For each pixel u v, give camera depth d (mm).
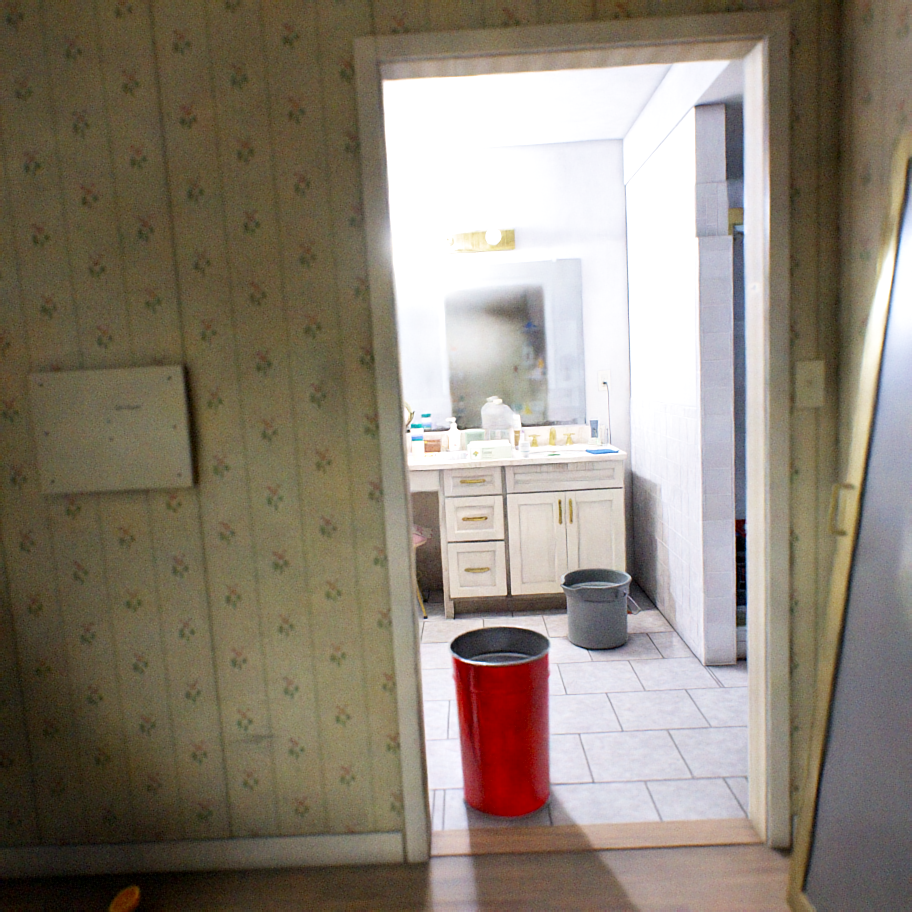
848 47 1662
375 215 1745
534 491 3759
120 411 1793
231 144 1744
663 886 1806
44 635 1898
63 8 1713
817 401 1790
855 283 1685
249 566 1868
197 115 1737
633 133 3821
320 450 1829
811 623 1863
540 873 1876
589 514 3751
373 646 1888
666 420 3473
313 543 1858
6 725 1930
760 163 1746
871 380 1493
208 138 1743
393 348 1782
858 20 1616
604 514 3750
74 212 1769
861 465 1505
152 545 1865
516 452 3984
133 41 1719
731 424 2967
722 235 2916
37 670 1910
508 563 3807
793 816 1920
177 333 1800
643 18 1696
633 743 2491
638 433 4063
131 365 1811
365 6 1702
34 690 1917
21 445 1839
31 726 1929
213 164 1750
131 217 1768
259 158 1747
